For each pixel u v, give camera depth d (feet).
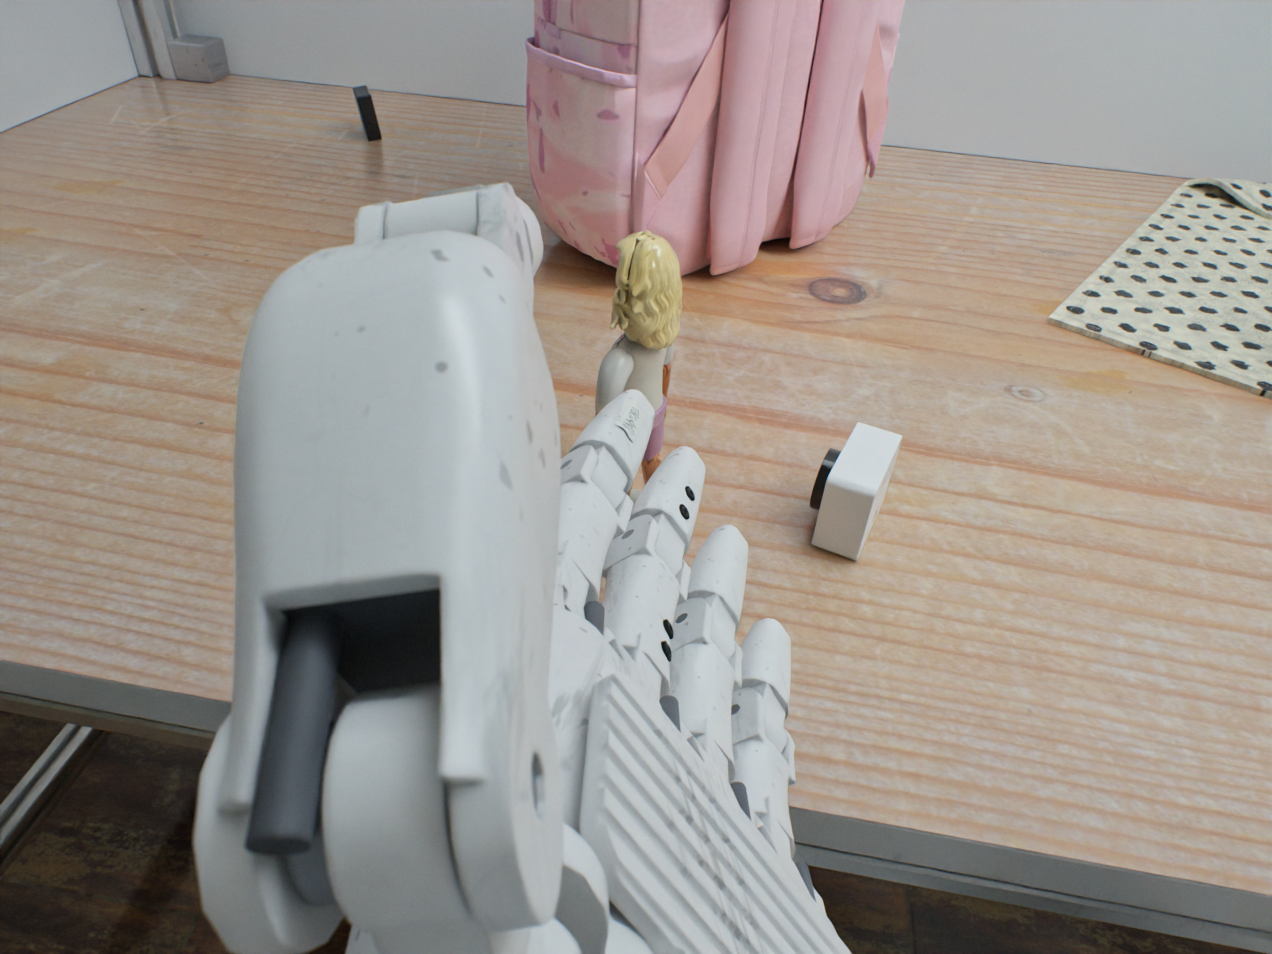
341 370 0.179
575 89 1.655
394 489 0.168
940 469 1.456
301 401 0.178
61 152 2.360
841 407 1.587
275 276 1.866
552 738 0.193
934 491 1.409
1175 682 1.125
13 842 2.741
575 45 1.651
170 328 1.675
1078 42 2.534
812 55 1.814
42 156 2.330
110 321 1.683
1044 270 2.107
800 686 1.087
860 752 1.016
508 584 0.172
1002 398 1.641
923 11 2.553
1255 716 1.089
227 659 1.071
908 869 1.055
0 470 1.324
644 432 0.611
